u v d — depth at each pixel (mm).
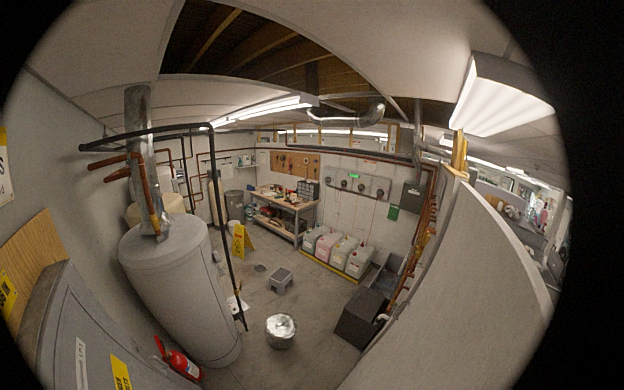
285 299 2171
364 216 2581
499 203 813
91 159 652
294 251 3198
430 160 1580
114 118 859
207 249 943
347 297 2123
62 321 97
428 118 2213
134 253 674
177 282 741
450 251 424
